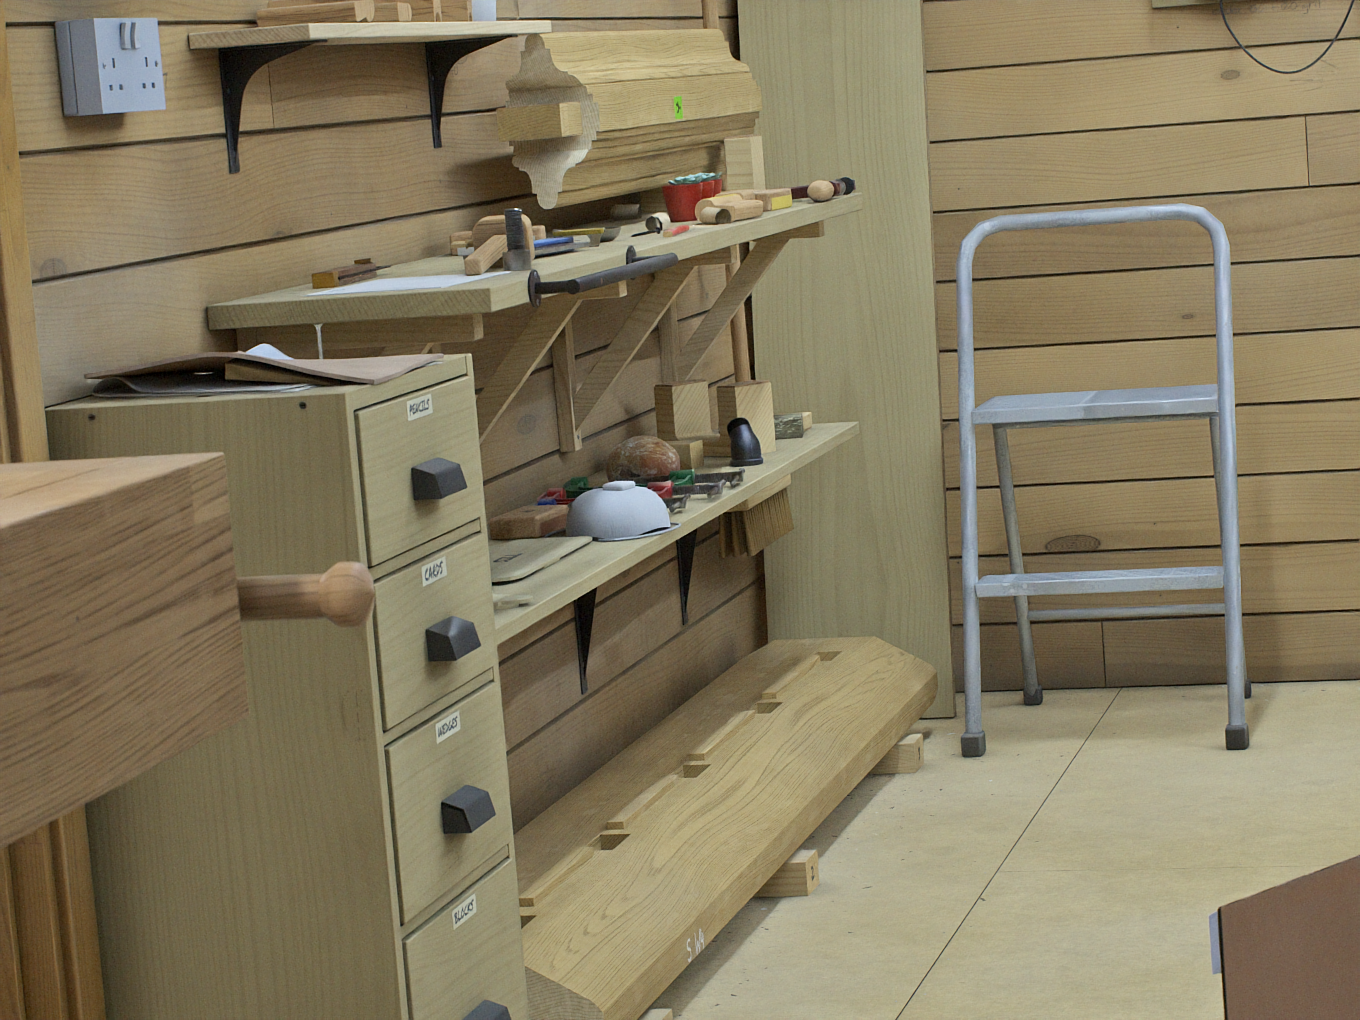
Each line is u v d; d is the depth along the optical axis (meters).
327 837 3.090
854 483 5.610
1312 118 5.521
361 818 3.080
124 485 1.620
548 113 4.209
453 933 3.230
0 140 3.016
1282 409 5.596
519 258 3.673
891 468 5.594
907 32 5.576
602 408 4.851
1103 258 5.635
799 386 5.631
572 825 4.235
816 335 5.622
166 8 3.423
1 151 3.017
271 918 3.115
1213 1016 3.761
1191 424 5.636
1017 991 3.924
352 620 1.759
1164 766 5.079
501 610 3.587
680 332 5.281
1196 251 5.596
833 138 5.610
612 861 4.021
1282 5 5.509
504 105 4.476
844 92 5.604
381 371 3.163
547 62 4.257
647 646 5.021
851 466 5.610
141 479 1.640
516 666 4.418
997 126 5.648
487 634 3.367
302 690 3.077
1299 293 5.564
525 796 4.430
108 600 1.595
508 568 3.841
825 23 5.611
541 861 4.050
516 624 3.537
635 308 4.596
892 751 5.179
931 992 3.948
